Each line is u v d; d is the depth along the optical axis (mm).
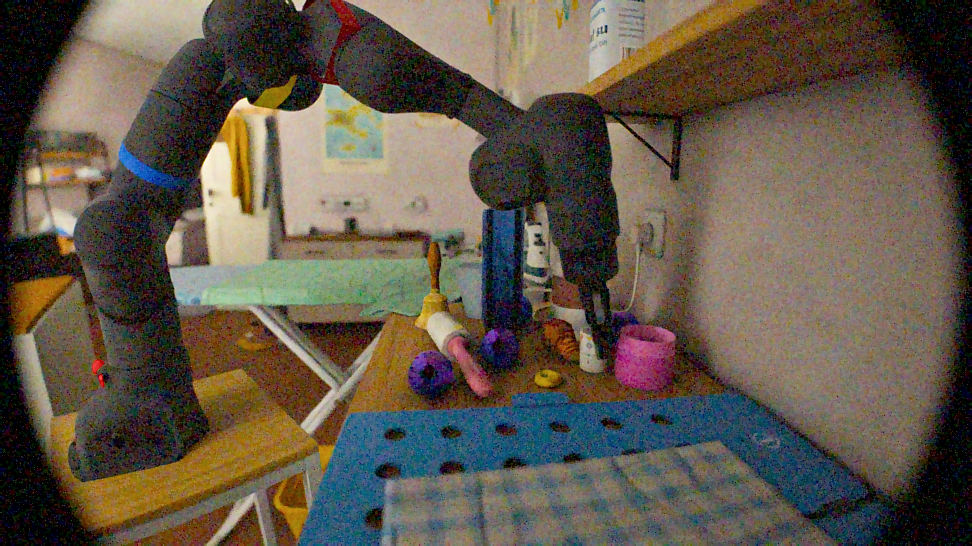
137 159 523
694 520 315
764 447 408
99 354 2579
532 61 1873
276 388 2286
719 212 597
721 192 591
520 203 510
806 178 434
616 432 446
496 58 3086
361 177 3169
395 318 842
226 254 3534
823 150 408
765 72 390
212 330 3147
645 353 548
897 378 324
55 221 3097
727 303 581
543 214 1704
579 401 527
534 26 1807
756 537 292
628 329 611
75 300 1413
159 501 476
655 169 786
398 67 524
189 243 4163
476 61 3077
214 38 471
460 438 435
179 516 487
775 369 485
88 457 499
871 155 350
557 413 484
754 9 248
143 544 1156
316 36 525
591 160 460
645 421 467
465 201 3284
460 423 462
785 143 463
